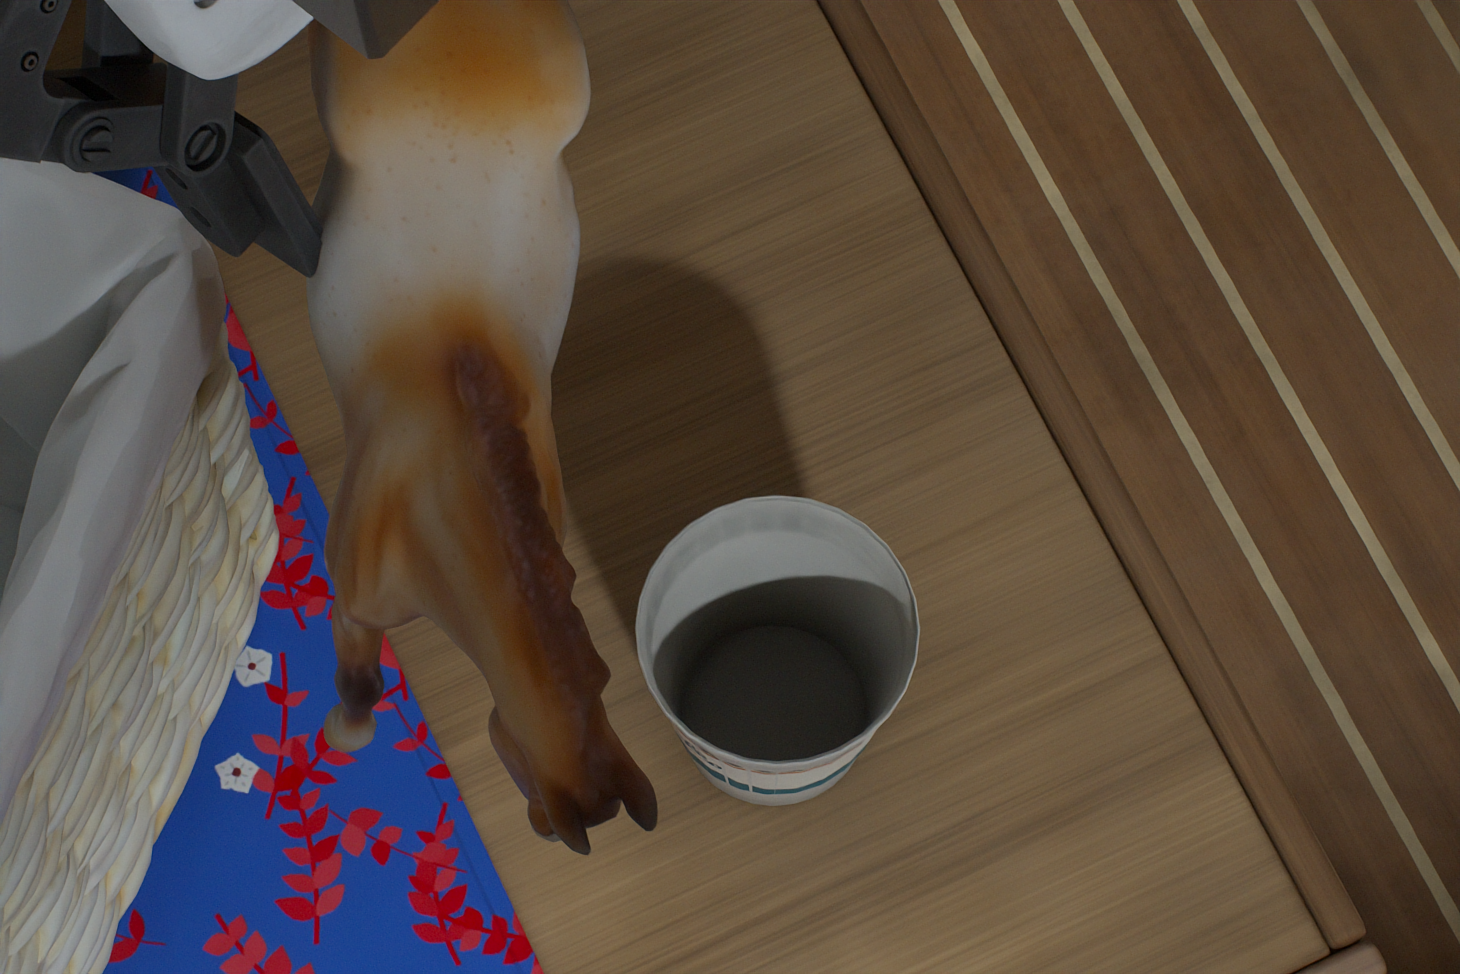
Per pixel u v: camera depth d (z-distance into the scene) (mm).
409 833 966
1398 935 1684
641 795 602
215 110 611
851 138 1032
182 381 804
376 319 639
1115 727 976
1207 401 1770
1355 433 1764
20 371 835
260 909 960
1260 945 957
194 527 886
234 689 979
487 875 962
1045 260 1794
